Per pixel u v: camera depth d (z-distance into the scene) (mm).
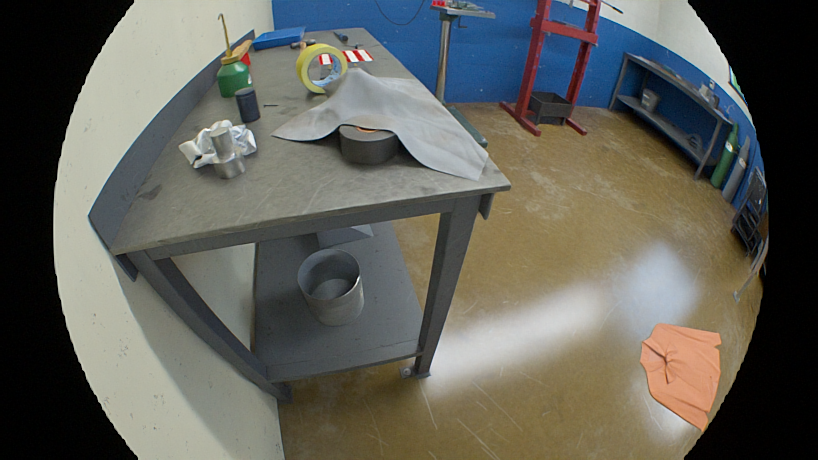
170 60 464
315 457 778
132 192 353
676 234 1639
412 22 2154
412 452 818
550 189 1872
